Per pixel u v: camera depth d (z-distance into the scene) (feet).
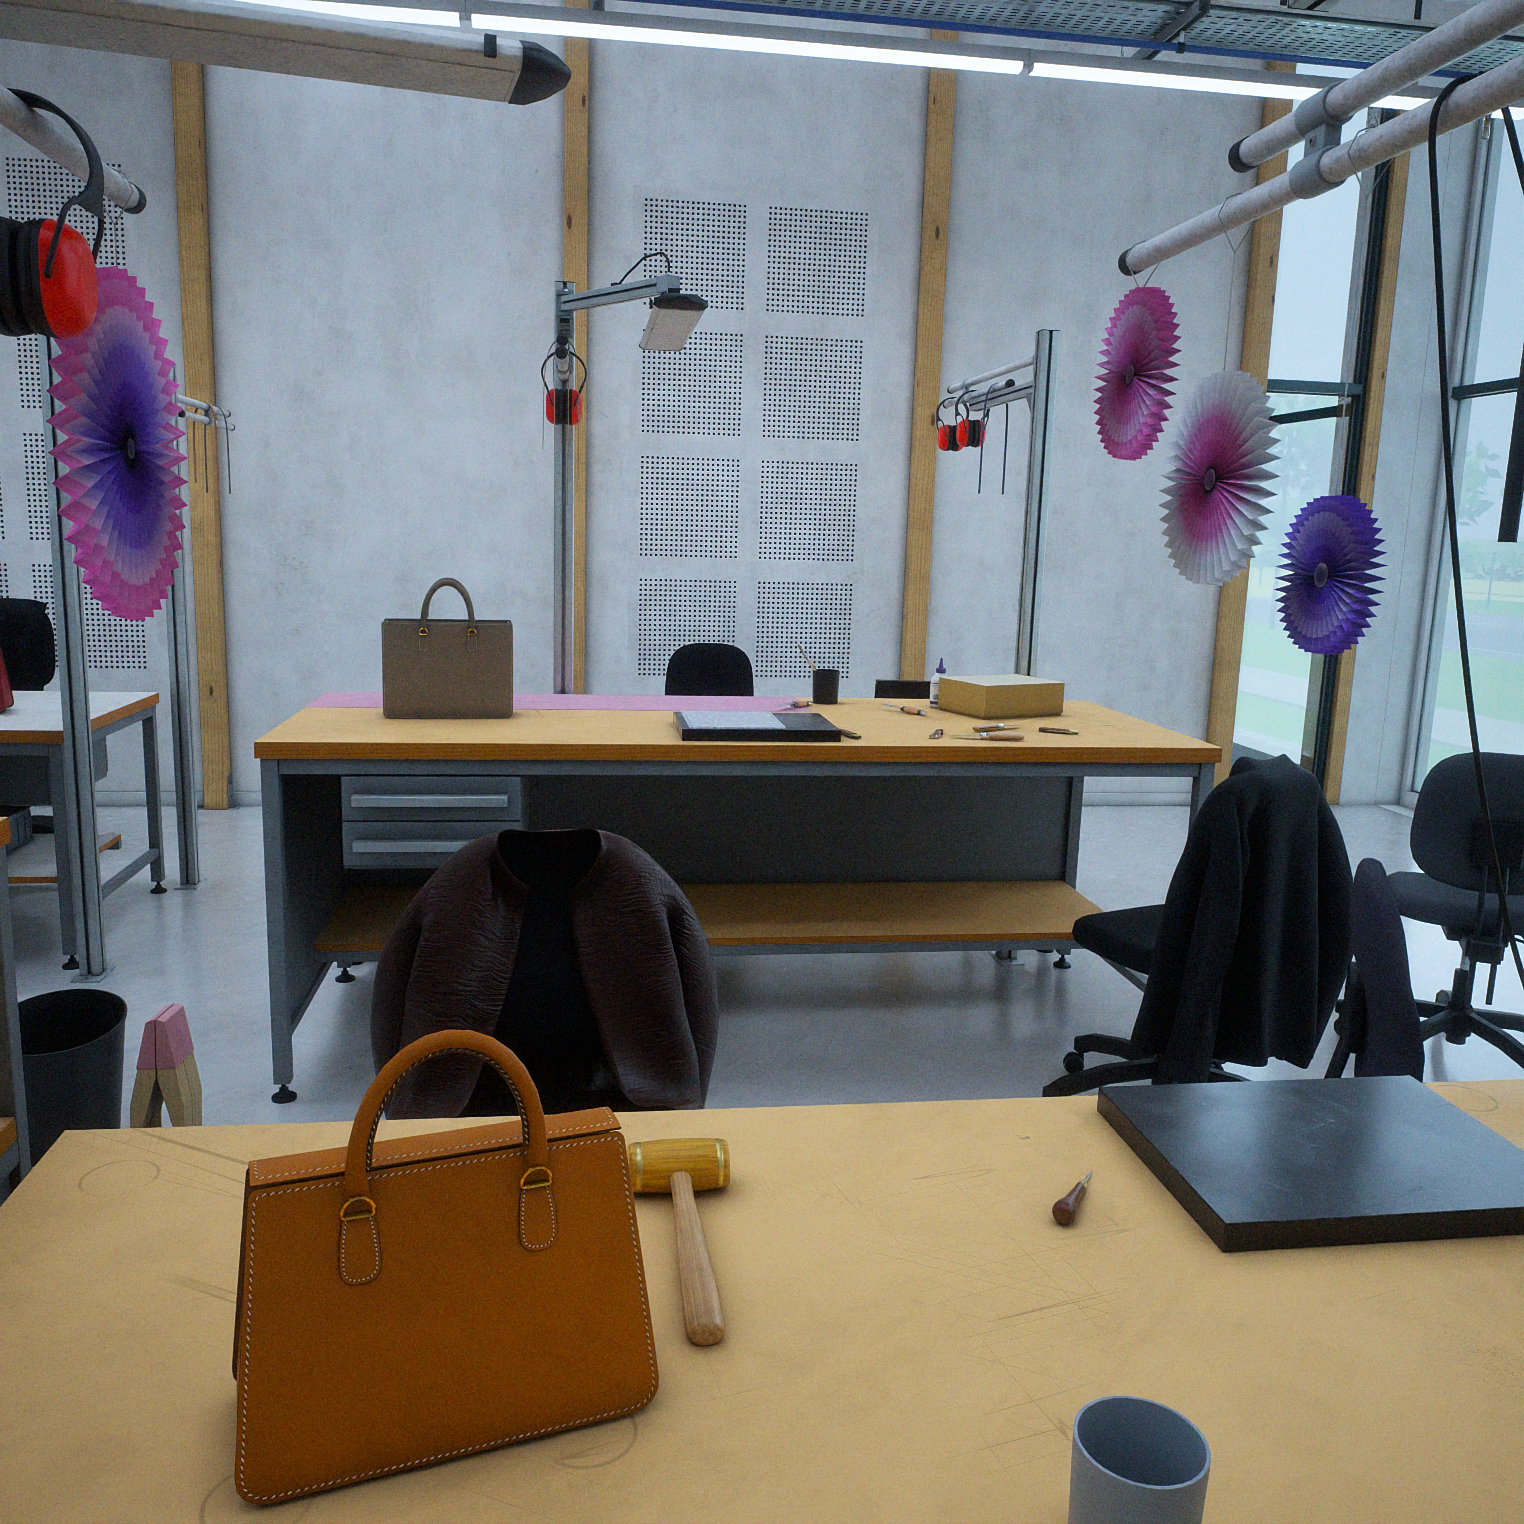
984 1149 4.518
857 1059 11.351
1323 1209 3.981
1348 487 22.410
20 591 19.455
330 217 19.132
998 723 11.331
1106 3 13.957
